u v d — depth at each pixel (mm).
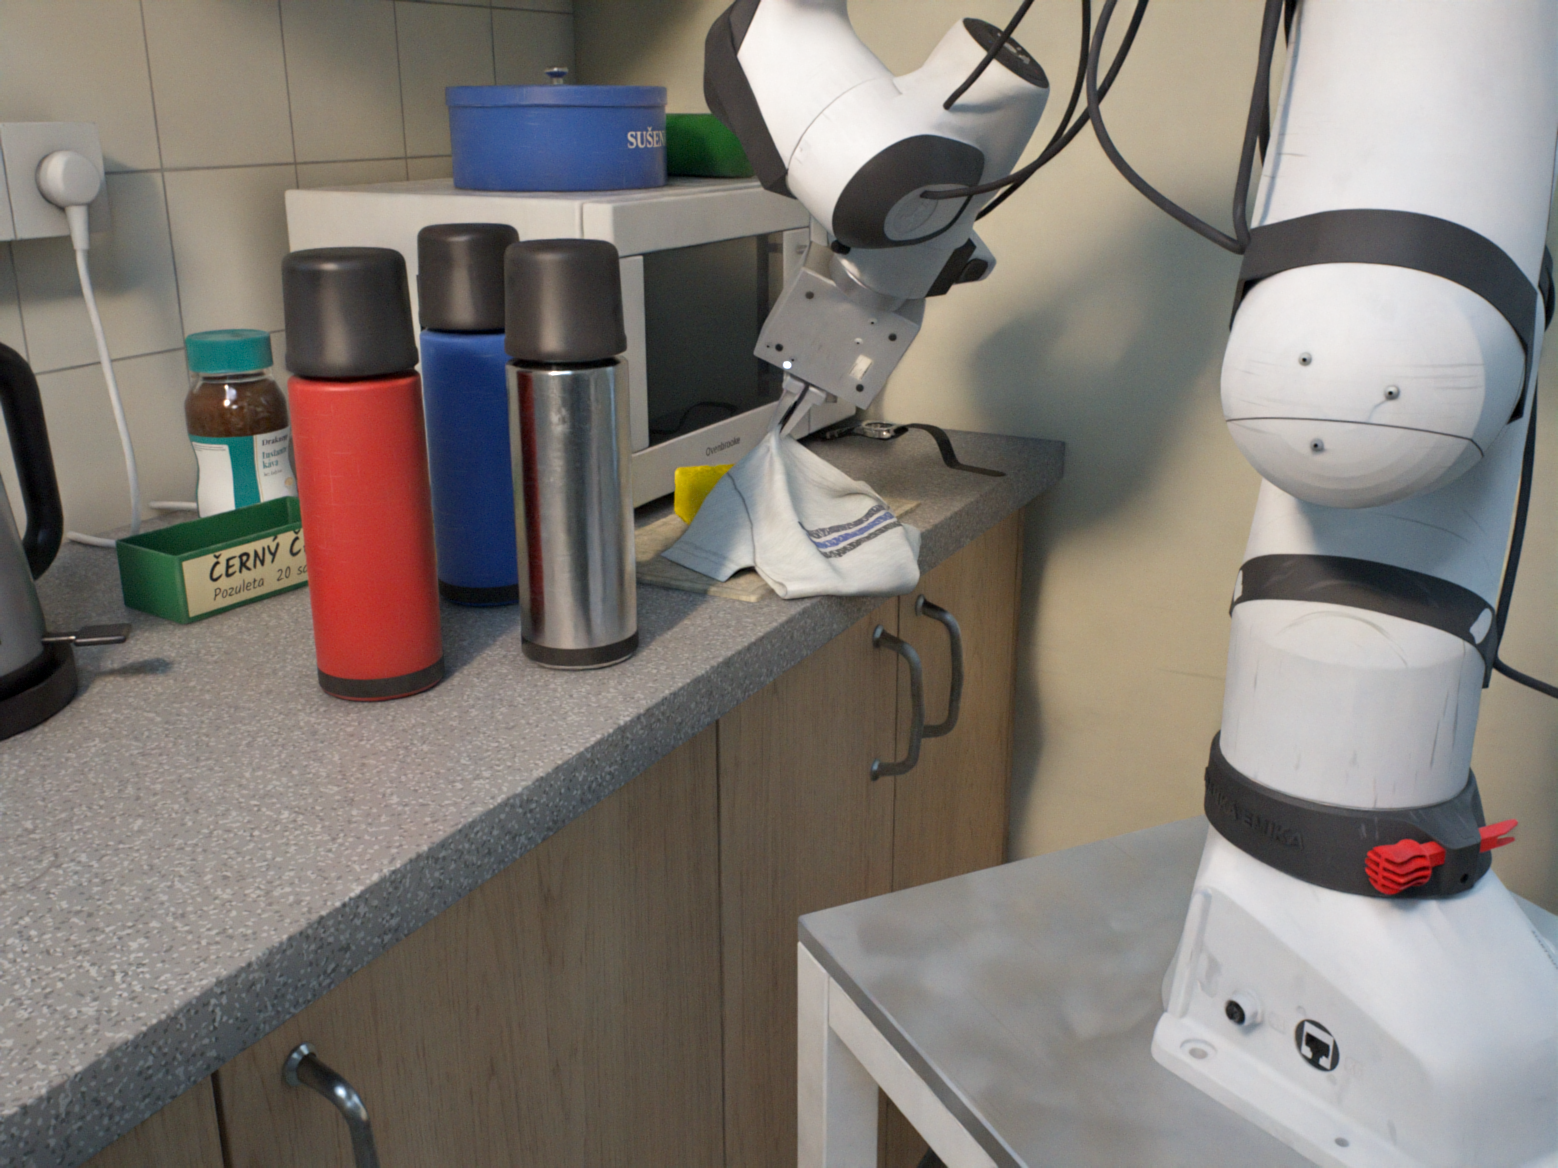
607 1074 982
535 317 871
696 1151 1116
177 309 1276
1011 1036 719
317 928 658
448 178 1497
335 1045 739
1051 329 1535
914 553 1167
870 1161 854
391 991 772
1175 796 1613
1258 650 657
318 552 866
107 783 786
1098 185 1471
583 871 920
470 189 1307
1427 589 627
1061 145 768
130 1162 634
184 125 1255
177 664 951
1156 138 1433
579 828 909
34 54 1127
